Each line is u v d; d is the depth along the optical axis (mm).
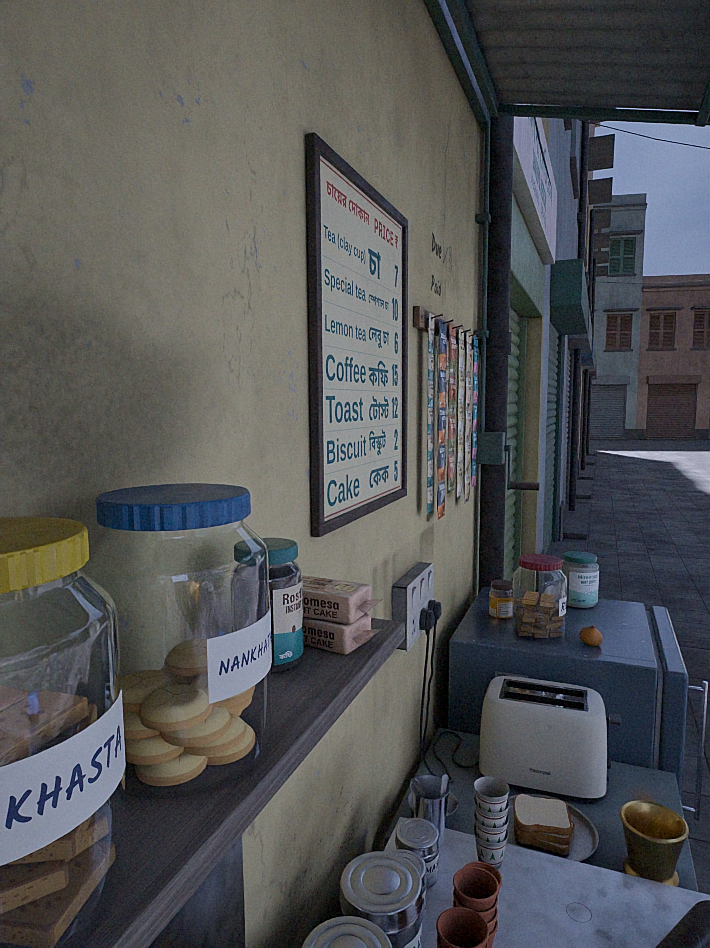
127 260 529
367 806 1166
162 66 560
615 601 1878
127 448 537
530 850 1073
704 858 2162
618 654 1485
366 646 678
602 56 1449
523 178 2449
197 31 605
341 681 593
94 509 505
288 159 785
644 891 981
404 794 1401
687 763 2732
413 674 1433
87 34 479
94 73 487
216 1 632
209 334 642
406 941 801
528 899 967
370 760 1172
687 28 1271
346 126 953
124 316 528
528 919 930
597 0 1246
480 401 1961
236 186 679
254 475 737
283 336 791
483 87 1640
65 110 463
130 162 528
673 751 1413
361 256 1010
